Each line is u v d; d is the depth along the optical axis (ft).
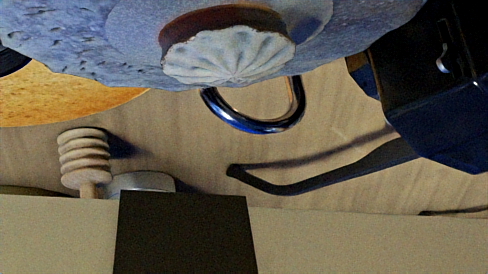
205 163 1.844
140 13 0.834
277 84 1.626
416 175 1.988
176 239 0.326
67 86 1.541
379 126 1.791
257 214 0.354
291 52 0.853
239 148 1.806
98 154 1.664
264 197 2.001
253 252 0.322
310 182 1.728
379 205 2.098
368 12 0.905
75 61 0.930
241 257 0.319
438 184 2.037
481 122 1.140
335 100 1.692
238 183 1.933
